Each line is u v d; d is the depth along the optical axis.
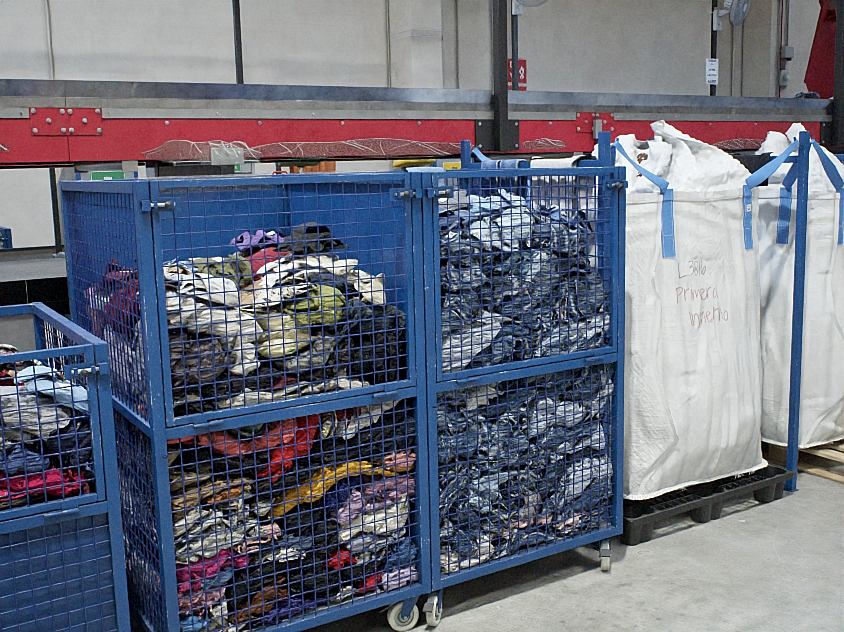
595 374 4.011
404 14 10.270
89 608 2.963
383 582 3.533
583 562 4.250
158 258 2.923
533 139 5.324
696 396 4.468
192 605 3.183
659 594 3.917
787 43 13.412
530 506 3.870
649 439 4.444
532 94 5.247
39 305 3.738
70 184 3.680
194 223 4.167
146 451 3.178
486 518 3.790
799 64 14.409
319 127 4.619
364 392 3.375
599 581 4.053
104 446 2.904
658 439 4.435
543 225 3.876
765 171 4.679
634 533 4.394
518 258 3.729
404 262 3.418
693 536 4.509
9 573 2.821
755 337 4.743
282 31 9.943
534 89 11.787
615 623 3.681
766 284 5.289
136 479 3.475
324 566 3.441
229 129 4.379
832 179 5.039
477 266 3.626
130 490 3.457
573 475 3.972
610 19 12.306
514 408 3.800
